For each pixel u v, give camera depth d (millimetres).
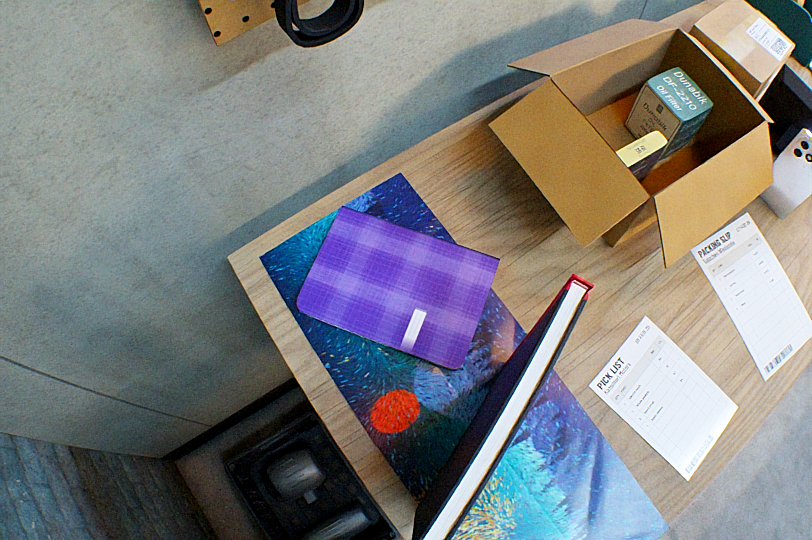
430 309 608
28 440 723
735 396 559
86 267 536
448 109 762
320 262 632
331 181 735
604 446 545
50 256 479
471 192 677
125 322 678
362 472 541
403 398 574
